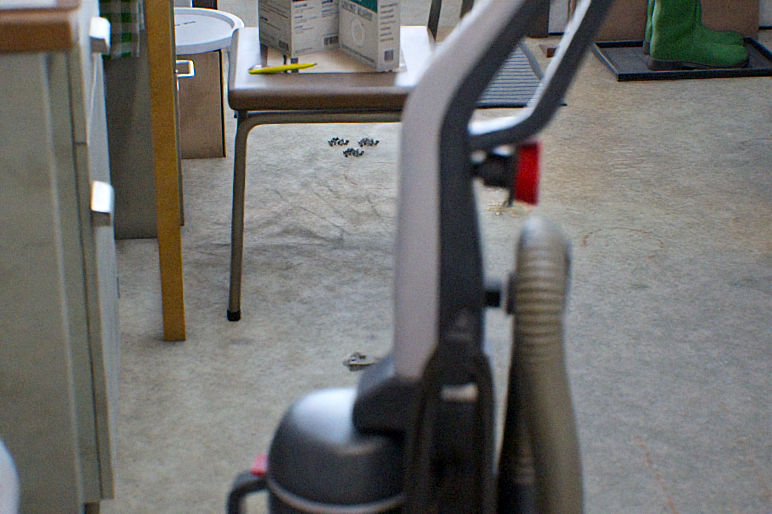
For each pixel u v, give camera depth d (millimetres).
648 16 4356
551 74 1308
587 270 3097
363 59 2830
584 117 3923
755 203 3422
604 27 4475
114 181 3151
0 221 1511
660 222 3320
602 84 4164
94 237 2041
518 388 1493
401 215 1374
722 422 2566
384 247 3187
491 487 1383
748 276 3080
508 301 1385
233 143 3726
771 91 4126
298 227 3275
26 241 1523
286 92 2713
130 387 2650
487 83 1309
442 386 1421
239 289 2857
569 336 2838
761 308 2951
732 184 3523
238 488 1522
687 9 4171
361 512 1448
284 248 3177
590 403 2618
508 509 1543
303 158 3641
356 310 2925
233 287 2852
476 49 1298
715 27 4521
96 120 2217
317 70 2803
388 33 2778
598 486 2388
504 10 1281
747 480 2408
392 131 3814
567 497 1401
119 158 3131
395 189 3473
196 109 3578
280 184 3492
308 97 2716
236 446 2481
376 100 2727
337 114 2736
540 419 1366
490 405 1320
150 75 2588
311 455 1442
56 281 1546
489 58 1299
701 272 3095
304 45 2870
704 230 3284
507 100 4018
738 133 3829
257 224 3287
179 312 2781
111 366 2306
